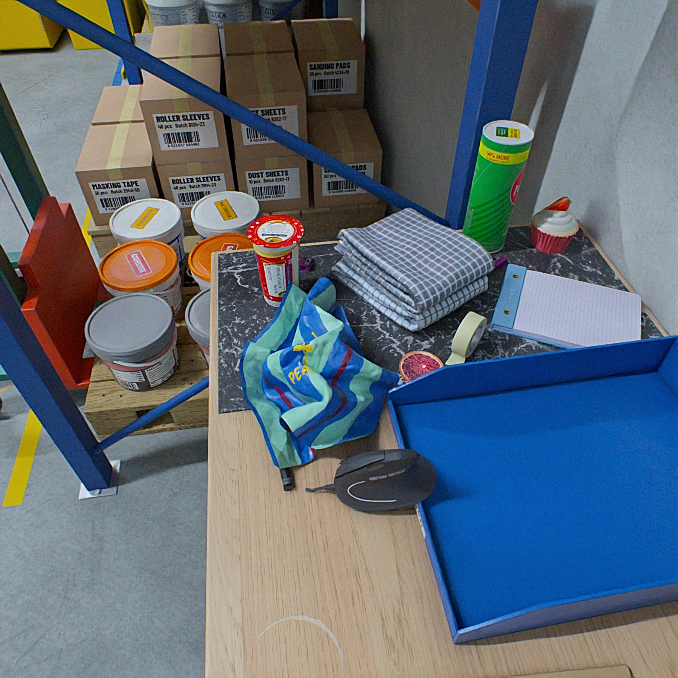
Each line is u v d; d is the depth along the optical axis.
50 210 1.613
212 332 0.719
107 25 3.746
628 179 0.784
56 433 1.323
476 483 0.567
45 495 1.526
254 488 0.566
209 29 2.319
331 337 0.601
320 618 0.481
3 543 1.432
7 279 1.391
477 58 0.871
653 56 0.709
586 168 0.883
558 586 0.497
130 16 3.745
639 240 0.775
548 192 1.009
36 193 1.654
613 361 0.646
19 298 1.444
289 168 2.099
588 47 0.843
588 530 0.533
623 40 0.763
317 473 0.578
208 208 1.897
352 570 0.509
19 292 1.448
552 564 0.510
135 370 1.514
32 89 3.377
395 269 0.688
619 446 0.598
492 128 0.735
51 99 3.281
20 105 3.222
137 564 1.397
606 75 0.808
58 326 1.579
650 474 0.575
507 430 0.612
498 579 0.501
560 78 0.929
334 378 0.617
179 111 1.883
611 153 0.816
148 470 1.581
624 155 0.787
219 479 0.573
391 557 0.518
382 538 0.531
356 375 0.618
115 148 2.097
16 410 1.723
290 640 0.469
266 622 0.478
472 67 0.894
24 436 1.657
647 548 0.521
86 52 3.803
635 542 0.525
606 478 0.572
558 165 0.965
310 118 2.281
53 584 1.362
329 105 2.342
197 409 1.616
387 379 0.625
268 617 0.481
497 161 0.724
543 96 0.990
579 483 0.567
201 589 1.356
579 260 0.822
